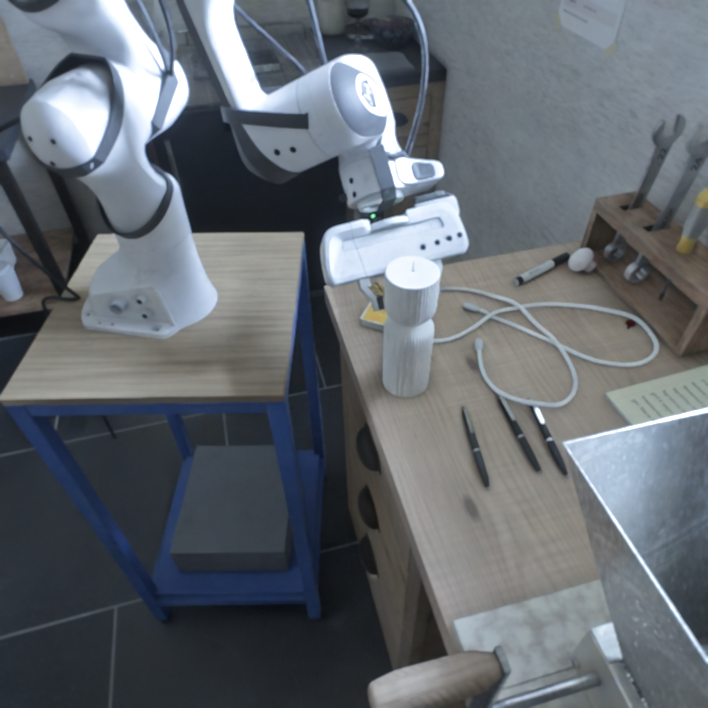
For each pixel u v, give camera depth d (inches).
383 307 29.67
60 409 33.35
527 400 31.47
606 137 44.62
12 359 84.83
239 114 26.10
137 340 35.91
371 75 28.34
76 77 26.47
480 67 62.58
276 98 26.03
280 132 25.97
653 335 35.61
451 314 37.84
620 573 15.36
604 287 39.57
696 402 31.67
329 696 52.35
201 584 53.99
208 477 57.82
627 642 17.67
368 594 58.82
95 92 26.37
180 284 35.21
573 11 45.72
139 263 33.73
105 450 72.57
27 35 76.99
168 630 56.75
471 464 29.29
